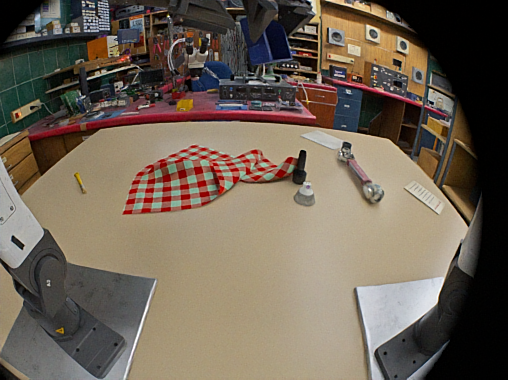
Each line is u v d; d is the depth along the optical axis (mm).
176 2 238
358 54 2428
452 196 969
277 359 244
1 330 240
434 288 263
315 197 505
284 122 1059
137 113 1121
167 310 309
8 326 251
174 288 339
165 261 381
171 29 1226
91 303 302
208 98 1312
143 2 245
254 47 310
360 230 412
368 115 2998
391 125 2685
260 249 394
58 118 1437
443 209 443
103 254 394
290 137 799
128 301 309
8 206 159
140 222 461
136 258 387
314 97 2114
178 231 437
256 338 270
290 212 467
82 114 1281
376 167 625
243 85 1170
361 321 261
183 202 507
